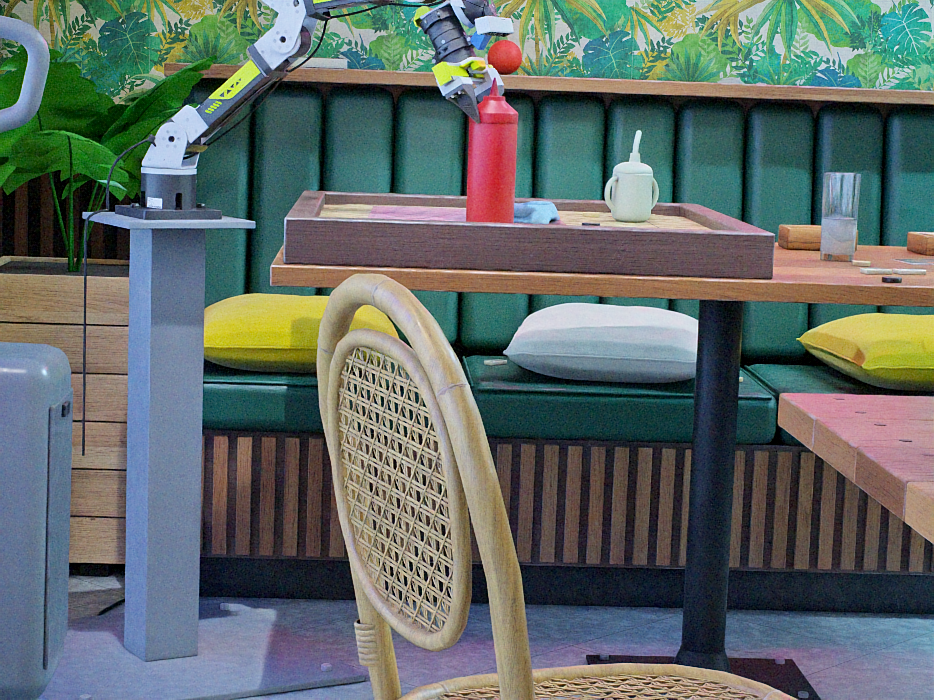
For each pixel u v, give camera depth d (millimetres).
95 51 4342
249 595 3954
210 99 3336
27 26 2559
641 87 4231
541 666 3561
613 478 3906
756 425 3882
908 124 4338
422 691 1891
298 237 2988
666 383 3974
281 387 3834
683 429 3877
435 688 1905
